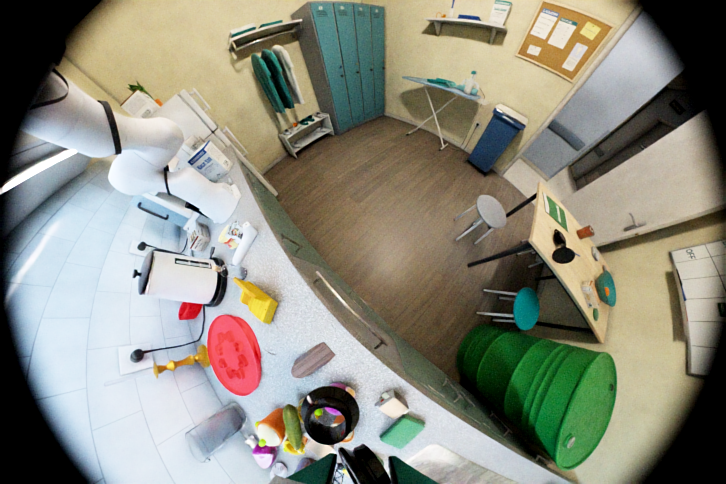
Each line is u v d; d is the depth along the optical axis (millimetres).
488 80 678
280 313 278
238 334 257
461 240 1210
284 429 138
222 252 351
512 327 857
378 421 176
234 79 607
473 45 471
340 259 1250
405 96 1546
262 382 214
